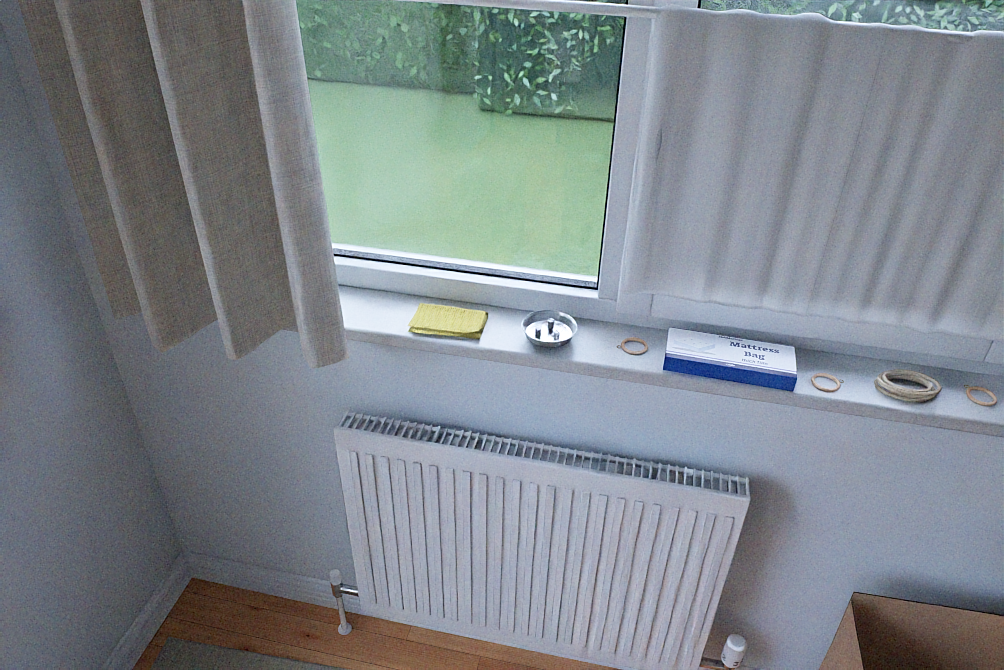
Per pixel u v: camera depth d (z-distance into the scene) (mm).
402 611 1800
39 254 1403
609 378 1344
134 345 1619
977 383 1308
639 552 1503
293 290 1240
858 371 1330
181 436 1759
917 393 1252
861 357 1364
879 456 1362
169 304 1312
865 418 1322
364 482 1562
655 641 1656
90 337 1571
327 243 1199
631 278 1290
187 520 1948
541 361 1354
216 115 1120
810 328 1328
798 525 1499
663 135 1144
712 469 1464
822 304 1246
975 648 1471
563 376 1414
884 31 999
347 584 1954
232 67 1119
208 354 1585
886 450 1351
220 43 1085
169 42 1018
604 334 1407
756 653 1756
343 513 1789
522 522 1527
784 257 1214
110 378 1652
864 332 1309
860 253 1183
